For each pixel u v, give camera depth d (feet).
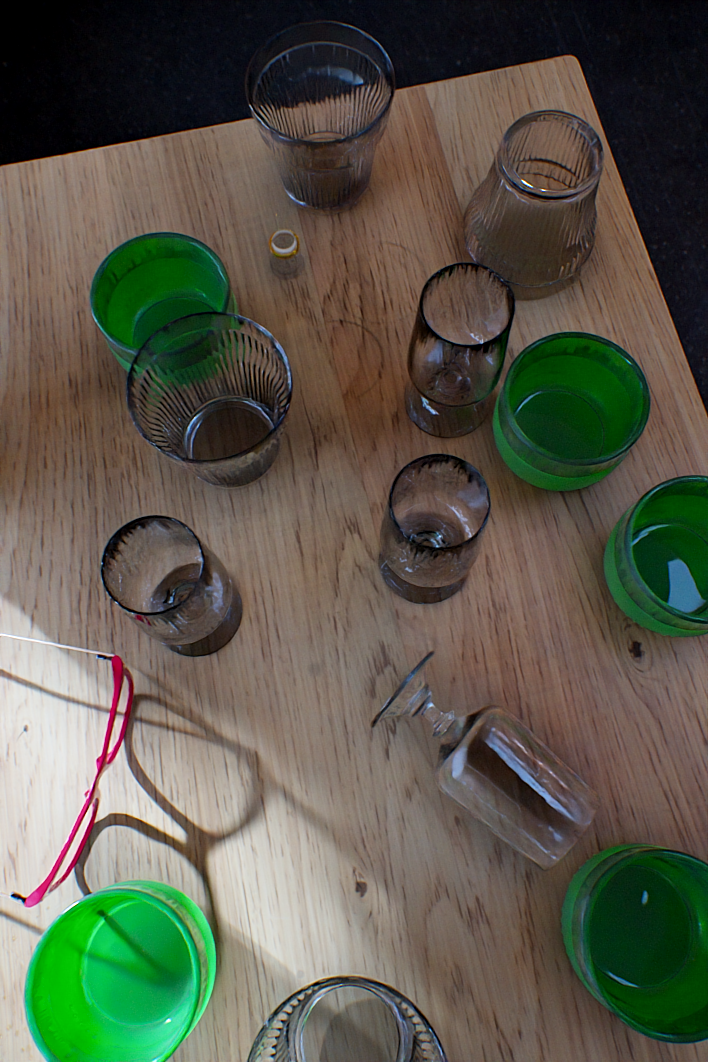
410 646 1.696
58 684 1.684
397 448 1.812
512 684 1.673
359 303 1.909
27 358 1.881
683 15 5.143
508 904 1.565
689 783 1.619
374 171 2.003
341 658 1.691
